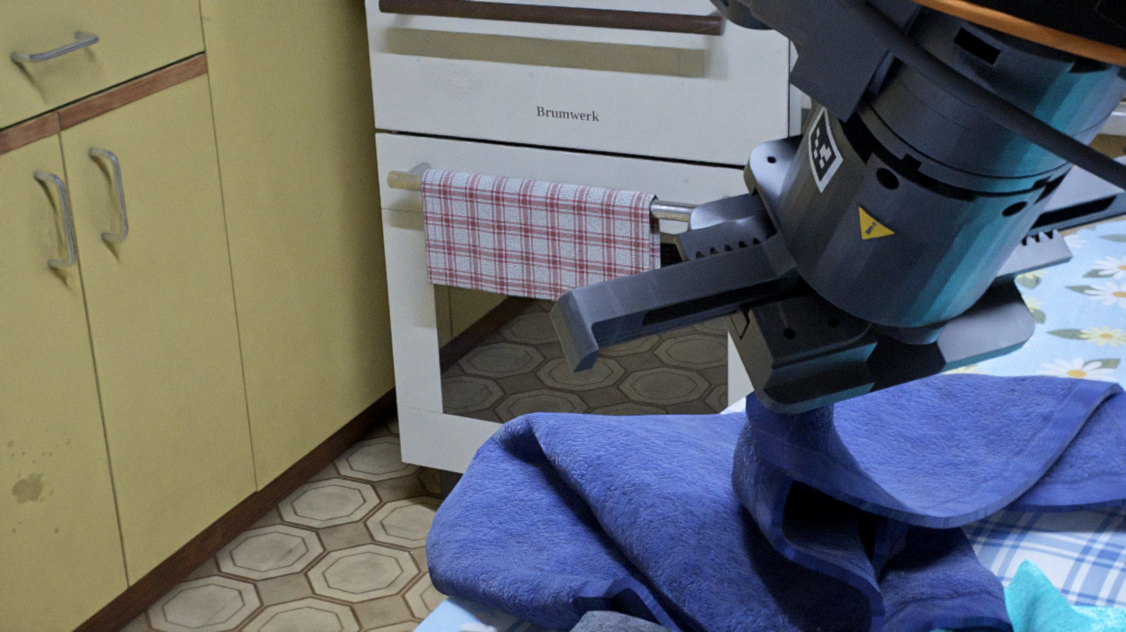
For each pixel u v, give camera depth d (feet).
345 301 8.052
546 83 6.751
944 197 1.212
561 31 6.641
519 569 1.793
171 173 6.755
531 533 1.927
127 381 6.678
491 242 6.857
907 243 1.270
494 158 6.978
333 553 7.729
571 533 1.926
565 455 1.946
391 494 8.226
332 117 7.745
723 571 1.749
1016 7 1.089
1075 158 1.093
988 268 1.317
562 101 6.749
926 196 1.218
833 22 1.125
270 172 7.364
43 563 6.374
